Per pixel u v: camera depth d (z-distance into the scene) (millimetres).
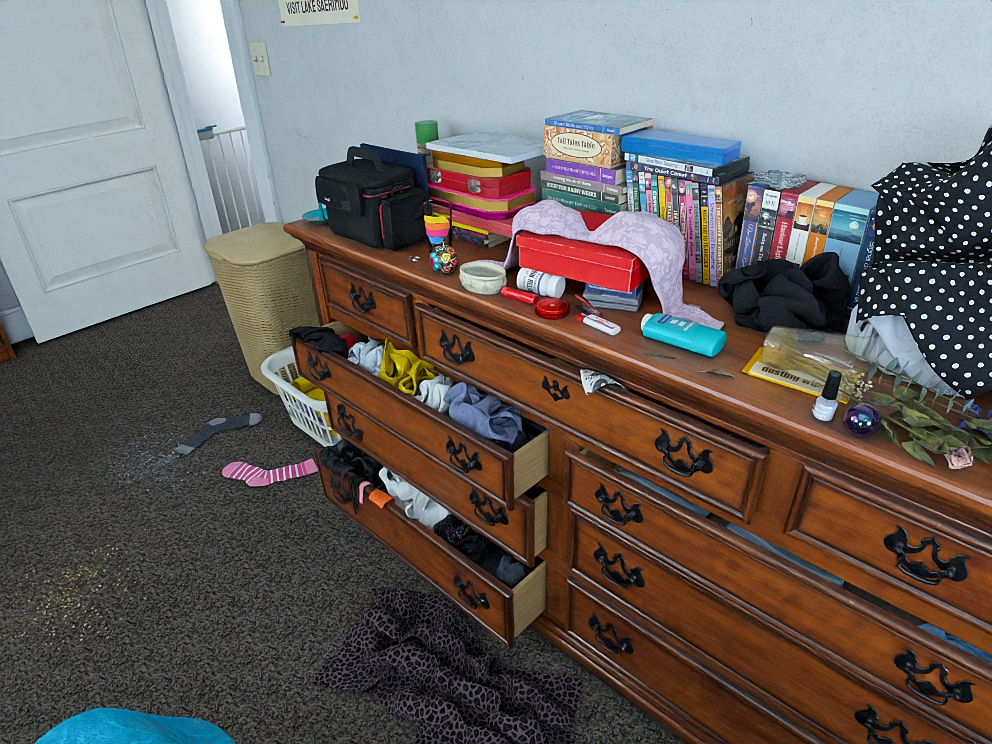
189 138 3163
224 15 2241
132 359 2802
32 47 2517
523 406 1198
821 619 901
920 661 810
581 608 1380
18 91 2538
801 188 1056
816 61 1033
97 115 2789
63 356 2850
